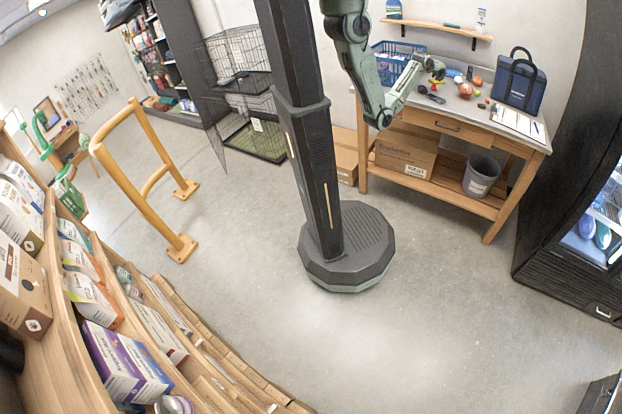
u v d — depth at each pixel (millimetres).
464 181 1386
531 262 984
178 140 3048
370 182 1953
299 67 559
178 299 1379
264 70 2329
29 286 278
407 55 1324
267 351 1232
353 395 995
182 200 2207
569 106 767
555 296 948
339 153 1989
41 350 247
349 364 1117
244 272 1607
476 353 972
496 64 968
